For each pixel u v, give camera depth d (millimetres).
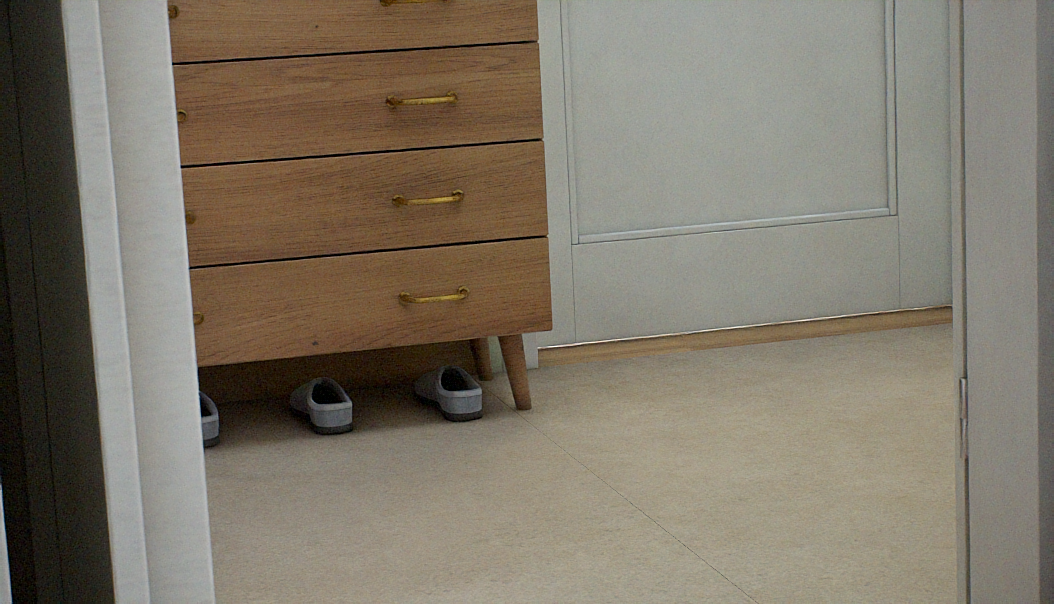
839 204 4025
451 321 3300
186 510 852
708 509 2798
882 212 4039
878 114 4017
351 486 3002
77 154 808
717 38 3900
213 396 3580
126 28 815
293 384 3617
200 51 3122
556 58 3800
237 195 3172
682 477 2964
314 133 3190
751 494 2861
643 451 3119
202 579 858
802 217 3993
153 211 829
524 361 3409
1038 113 1982
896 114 4011
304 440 3289
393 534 2753
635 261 3907
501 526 2765
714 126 3926
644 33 3858
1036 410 2036
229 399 3589
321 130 3193
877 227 4037
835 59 3973
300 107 3178
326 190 3210
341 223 3225
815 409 3331
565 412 3392
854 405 3346
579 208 3877
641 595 2456
